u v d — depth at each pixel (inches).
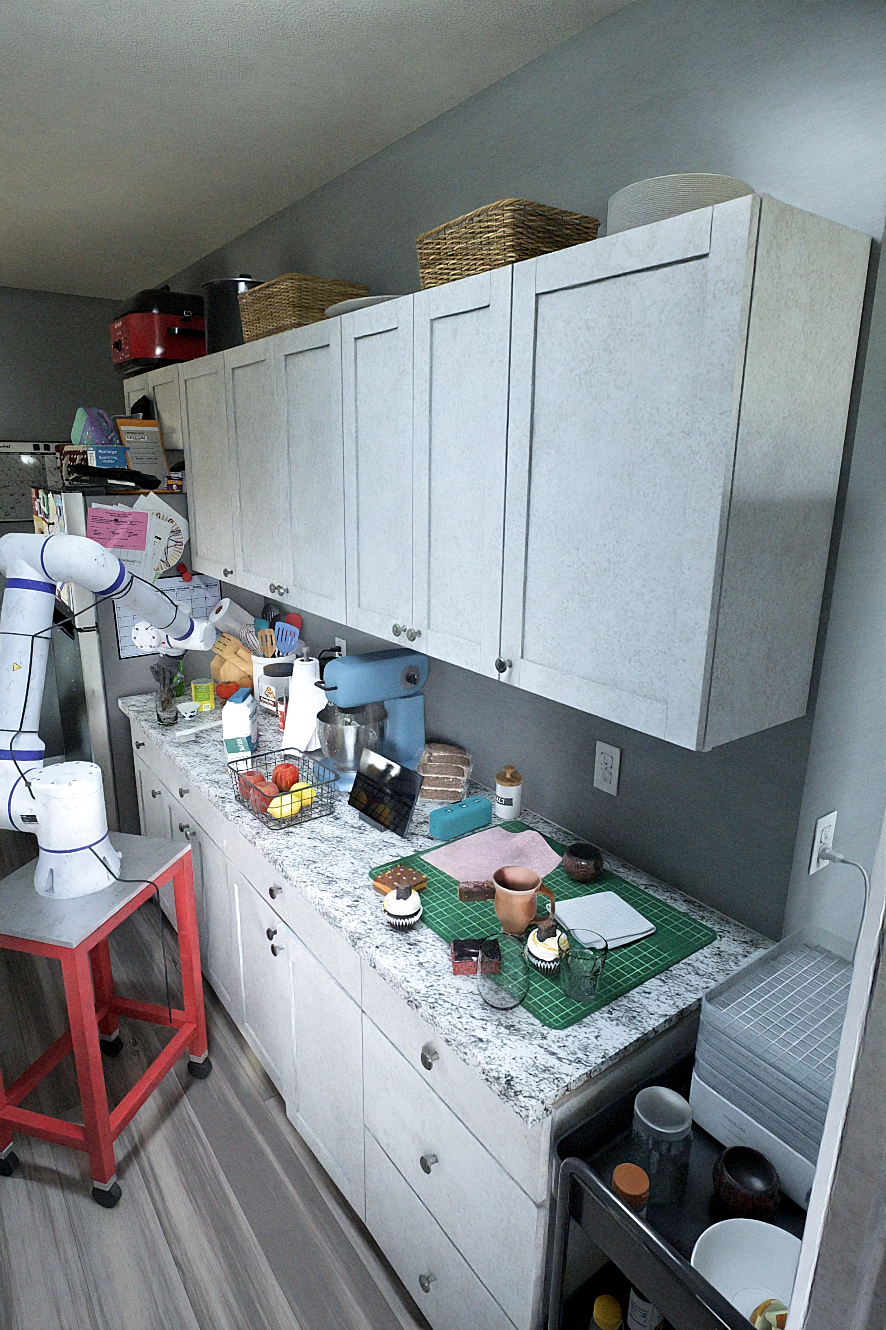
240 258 115.11
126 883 73.47
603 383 46.50
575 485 49.57
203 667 119.37
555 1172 40.71
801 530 46.43
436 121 74.20
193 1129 81.37
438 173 75.07
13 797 70.36
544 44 60.77
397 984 52.27
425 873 65.17
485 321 54.36
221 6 55.98
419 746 86.93
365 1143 64.12
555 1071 44.13
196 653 118.20
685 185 43.09
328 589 79.96
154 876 75.27
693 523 42.36
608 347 45.80
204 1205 72.96
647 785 64.33
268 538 90.71
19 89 68.82
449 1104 51.48
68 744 128.91
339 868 65.99
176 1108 84.00
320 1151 72.31
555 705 72.22
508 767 75.21
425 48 61.61
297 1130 76.22
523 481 53.06
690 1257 38.05
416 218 78.92
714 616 42.64
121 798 116.08
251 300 87.73
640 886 63.70
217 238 116.01
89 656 108.87
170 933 115.28
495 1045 46.08
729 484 40.83
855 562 50.20
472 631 60.76
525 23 57.84
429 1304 58.52
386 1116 59.94
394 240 82.59
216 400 98.04
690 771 60.49
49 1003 99.95
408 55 62.72
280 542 87.35
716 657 43.50
